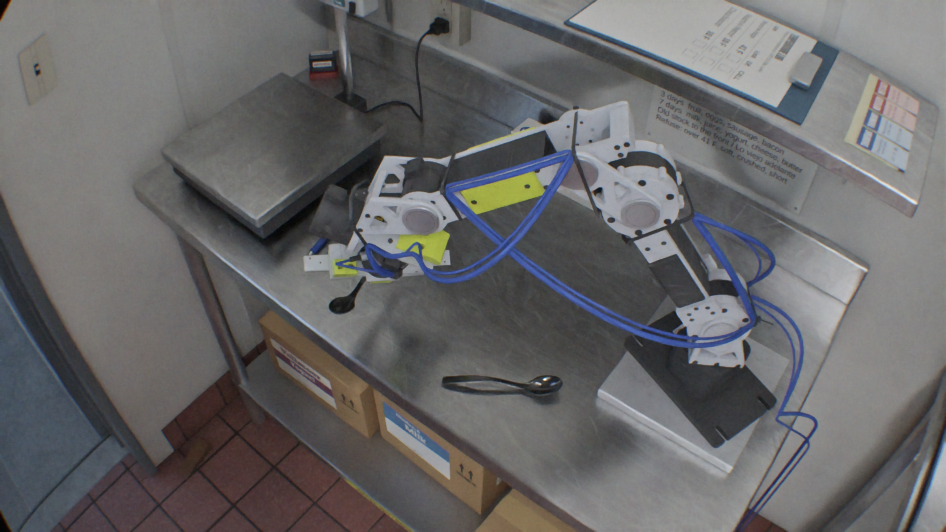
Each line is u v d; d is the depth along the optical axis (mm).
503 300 1122
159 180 1299
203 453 1854
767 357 1032
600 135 765
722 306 856
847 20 861
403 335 1074
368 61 1563
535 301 1122
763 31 891
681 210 1253
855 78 840
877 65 868
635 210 747
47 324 1371
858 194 1015
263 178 1193
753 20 911
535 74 1312
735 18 910
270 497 1802
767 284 1152
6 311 2164
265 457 1882
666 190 735
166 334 1657
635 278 1156
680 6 921
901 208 700
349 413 1680
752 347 1044
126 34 1175
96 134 1229
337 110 1321
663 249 797
